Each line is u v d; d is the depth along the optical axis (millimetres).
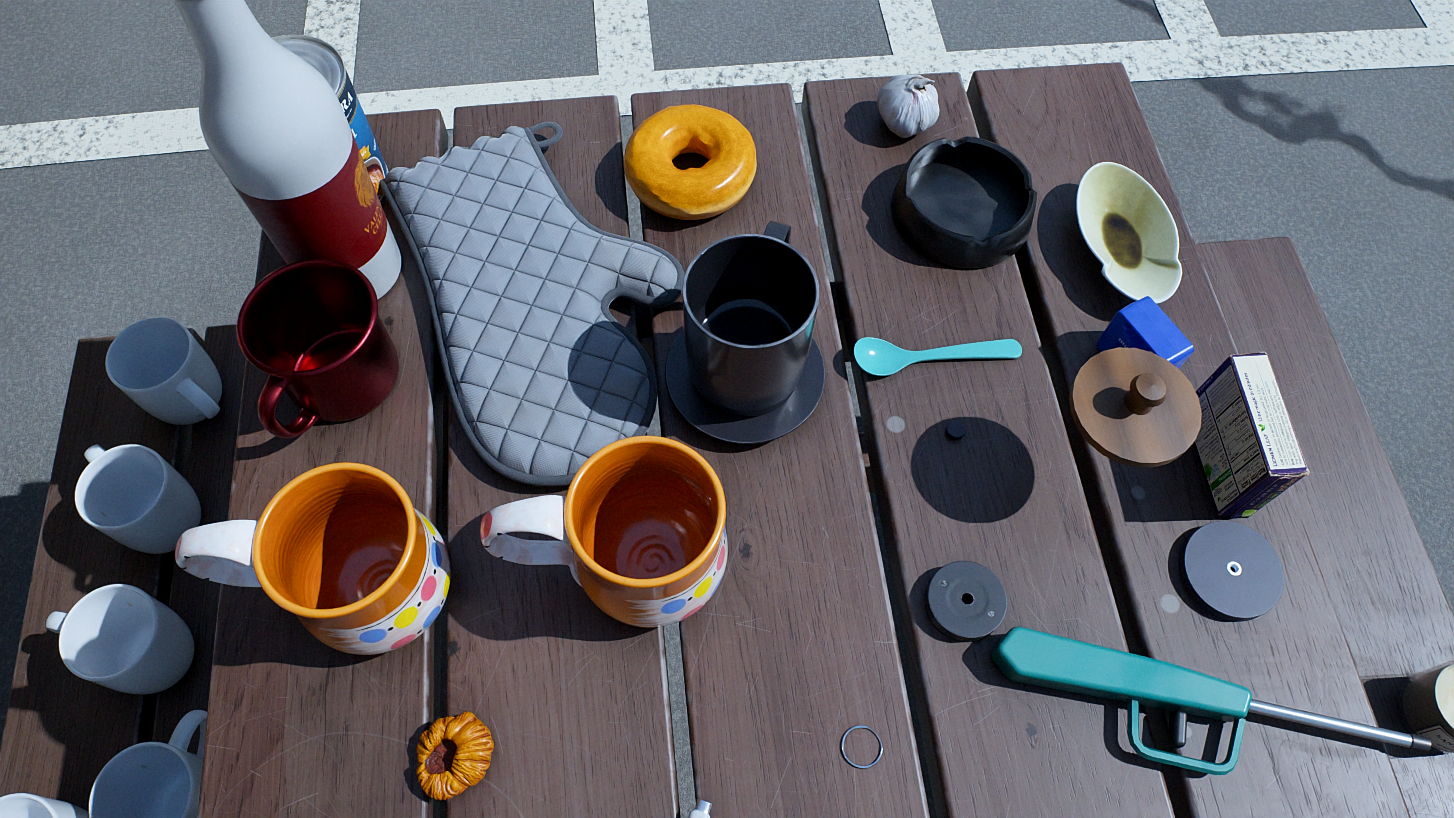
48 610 919
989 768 598
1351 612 943
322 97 592
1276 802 591
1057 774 597
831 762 598
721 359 611
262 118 566
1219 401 661
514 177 758
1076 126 829
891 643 631
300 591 603
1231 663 629
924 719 624
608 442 663
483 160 765
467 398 676
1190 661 629
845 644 631
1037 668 604
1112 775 597
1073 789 593
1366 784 596
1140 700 604
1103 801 590
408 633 588
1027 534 666
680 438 693
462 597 639
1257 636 637
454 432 691
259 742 596
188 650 876
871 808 587
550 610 637
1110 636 636
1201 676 603
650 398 686
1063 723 611
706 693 615
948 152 792
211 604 926
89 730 872
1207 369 726
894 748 603
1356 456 1018
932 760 613
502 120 819
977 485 681
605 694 614
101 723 875
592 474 576
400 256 748
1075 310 747
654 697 614
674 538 652
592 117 822
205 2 509
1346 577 959
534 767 594
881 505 695
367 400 680
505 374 681
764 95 837
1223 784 596
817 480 681
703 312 676
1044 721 611
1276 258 1129
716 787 591
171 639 845
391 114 820
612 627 633
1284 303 1102
